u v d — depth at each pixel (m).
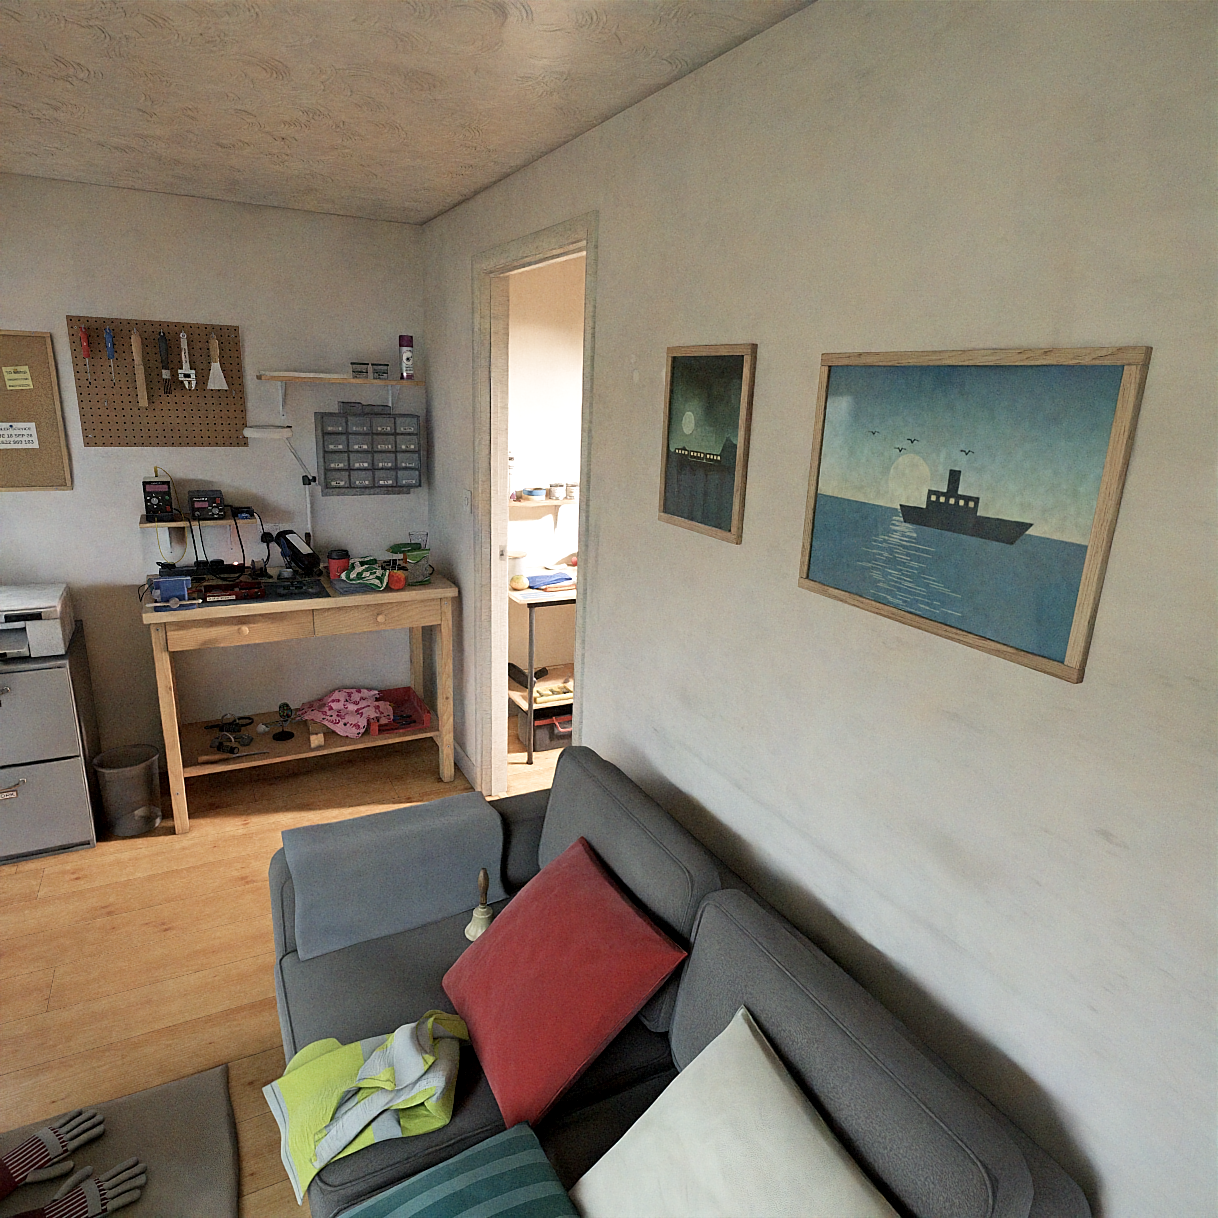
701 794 1.809
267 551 3.366
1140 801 0.949
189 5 1.383
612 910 1.497
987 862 1.148
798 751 1.495
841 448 1.312
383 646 3.706
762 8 1.313
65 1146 1.728
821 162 1.305
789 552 1.465
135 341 2.904
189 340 3.023
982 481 1.086
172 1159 1.730
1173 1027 0.940
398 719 3.467
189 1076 1.943
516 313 3.590
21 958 2.306
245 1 1.360
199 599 2.677
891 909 1.323
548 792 2.139
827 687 1.409
